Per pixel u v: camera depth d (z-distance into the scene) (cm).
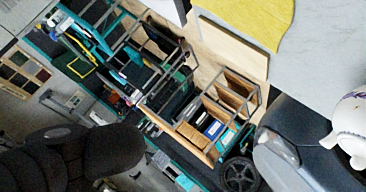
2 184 8.9
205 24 87.7
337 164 182.9
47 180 9.9
